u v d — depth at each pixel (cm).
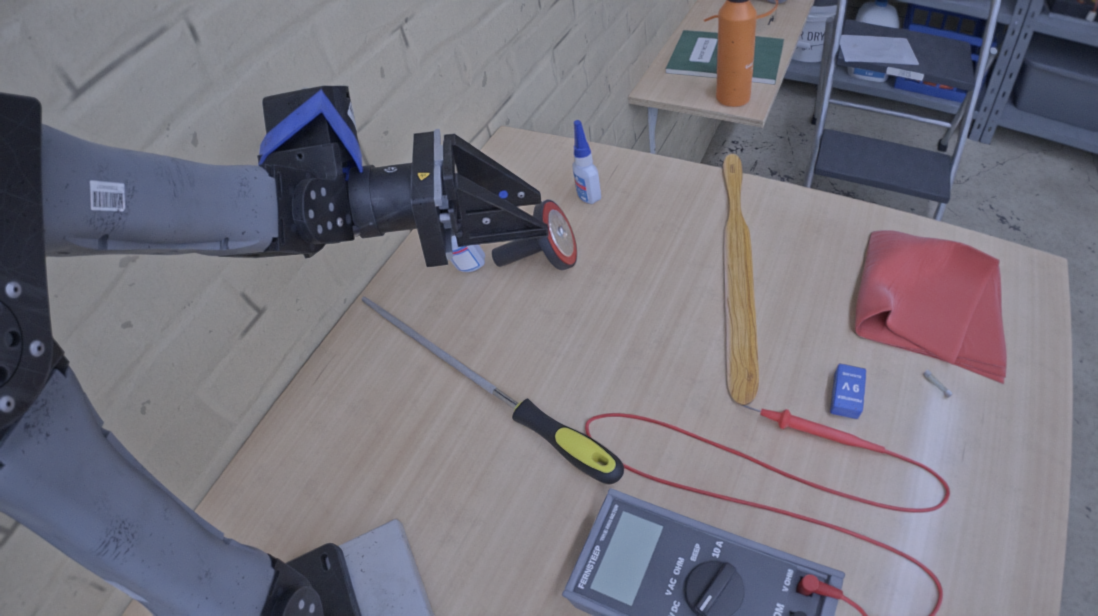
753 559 39.3
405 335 63.1
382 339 63.3
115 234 23.9
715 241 63.7
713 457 49.1
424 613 43.6
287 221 36.9
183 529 26.4
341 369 61.7
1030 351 48.8
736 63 108.0
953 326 51.3
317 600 35.6
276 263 56.3
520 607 44.3
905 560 40.8
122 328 43.3
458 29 69.7
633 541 41.6
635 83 126.1
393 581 45.5
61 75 33.4
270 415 59.6
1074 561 102.7
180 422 50.7
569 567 45.6
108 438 23.1
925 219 60.6
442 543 48.5
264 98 42.4
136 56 37.9
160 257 44.8
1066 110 163.5
